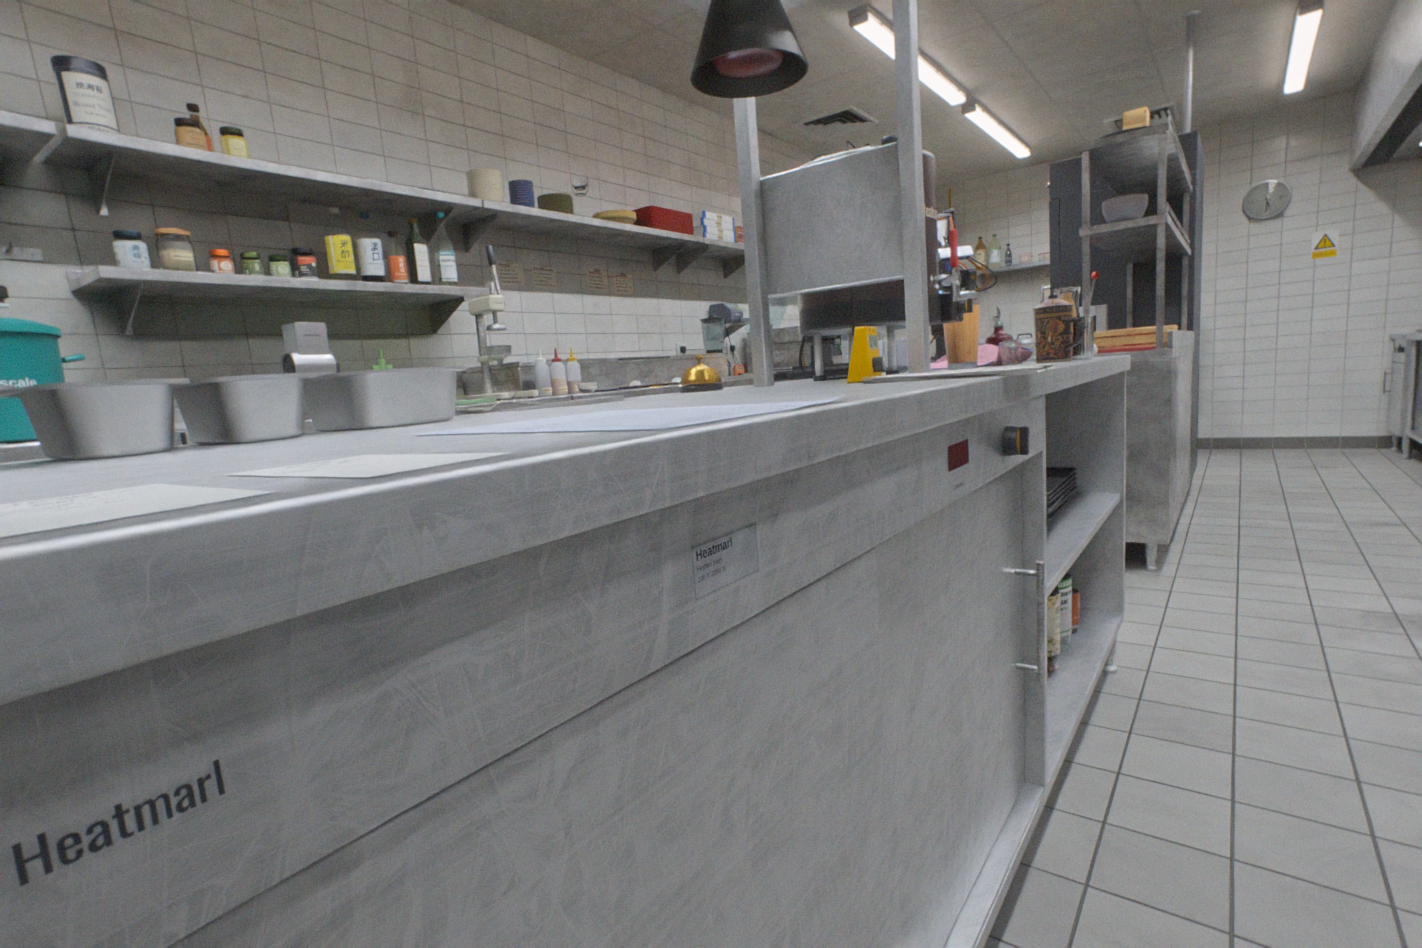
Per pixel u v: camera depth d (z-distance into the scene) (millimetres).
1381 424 5306
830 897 580
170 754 214
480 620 300
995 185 6603
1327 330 5394
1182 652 2120
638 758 388
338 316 2677
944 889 901
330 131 2635
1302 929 1116
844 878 600
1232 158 5557
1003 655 1097
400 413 816
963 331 1625
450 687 290
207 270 2336
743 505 456
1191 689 1892
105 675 201
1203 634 2237
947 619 878
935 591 840
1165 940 1109
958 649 917
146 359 2213
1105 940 1117
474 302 2660
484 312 2640
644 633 383
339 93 2658
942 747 878
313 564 236
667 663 400
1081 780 1532
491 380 2751
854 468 583
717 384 1354
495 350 2615
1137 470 2821
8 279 1972
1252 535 3296
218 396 680
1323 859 1257
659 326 4146
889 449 640
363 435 657
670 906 414
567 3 3093
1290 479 4479
